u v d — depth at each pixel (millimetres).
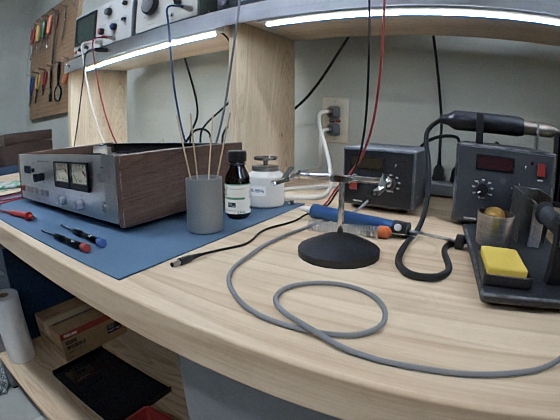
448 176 782
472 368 195
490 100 693
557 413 136
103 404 985
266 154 816
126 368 1194
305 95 926
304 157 965
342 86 870
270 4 598
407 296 303
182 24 709
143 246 424
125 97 1219
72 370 1129
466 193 491
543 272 294
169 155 519
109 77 1141
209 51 976
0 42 1577
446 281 328
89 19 898
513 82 653
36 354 1180
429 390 182
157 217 514
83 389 1038
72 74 1011
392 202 582
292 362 220
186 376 299
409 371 202
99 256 385
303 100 883
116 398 1025
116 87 1176
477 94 706
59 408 921
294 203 646
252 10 619
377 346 232
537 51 603
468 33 620
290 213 593
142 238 453
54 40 1483
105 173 466
